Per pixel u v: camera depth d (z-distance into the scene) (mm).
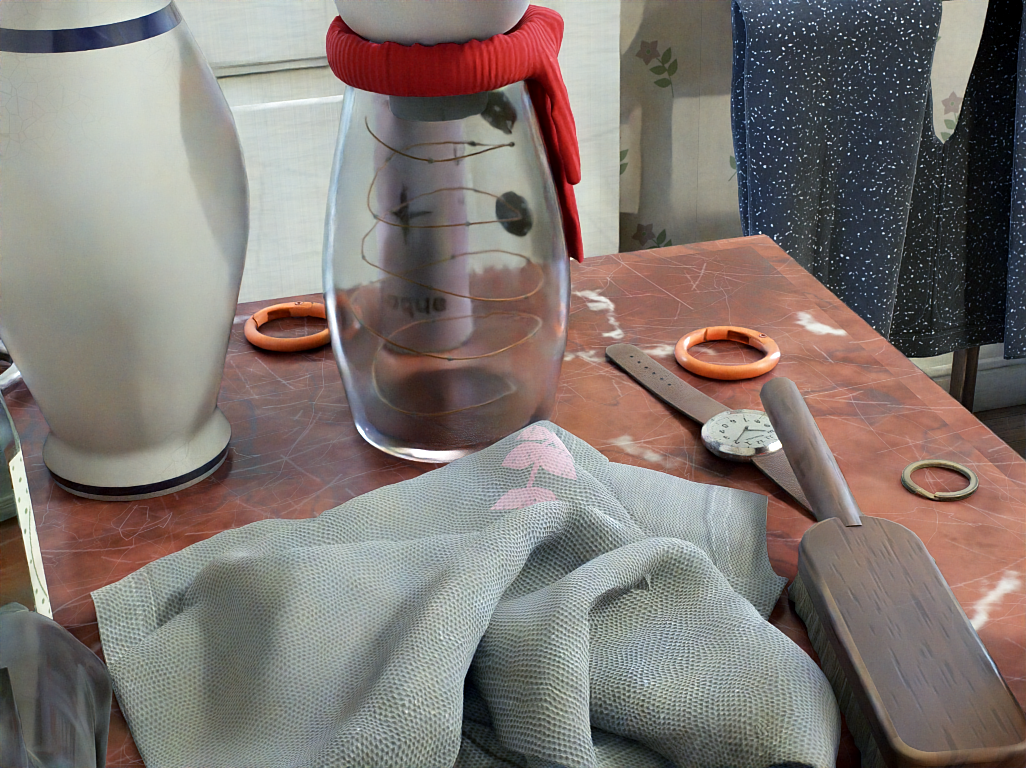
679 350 796
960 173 2038
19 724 330
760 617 554
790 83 1854
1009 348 2107
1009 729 492
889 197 1950
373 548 589
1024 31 1910
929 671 519
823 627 563
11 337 658
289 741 519
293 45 1814
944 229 2065
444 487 652
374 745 492
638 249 2326
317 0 1800
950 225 2065
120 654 583
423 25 631
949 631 537
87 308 633
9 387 775
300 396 777
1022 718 496
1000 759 484
